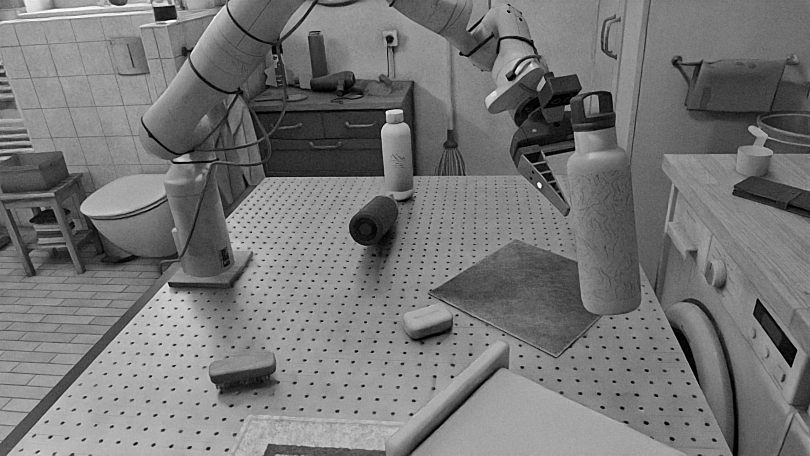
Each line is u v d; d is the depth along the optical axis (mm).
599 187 625
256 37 798
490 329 892
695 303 1200
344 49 2591
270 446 691
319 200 1399
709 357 1027
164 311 981
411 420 589
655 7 1595
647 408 722
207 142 993
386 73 2623
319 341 885
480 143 2732
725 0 1566
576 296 959
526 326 890
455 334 890
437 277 1042
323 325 923
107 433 725
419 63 2585
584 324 887
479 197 1367
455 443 579
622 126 1881
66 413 761
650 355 815
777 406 836
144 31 1827
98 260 2830
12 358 2126
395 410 743
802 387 776
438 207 1326
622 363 803
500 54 809
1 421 1821
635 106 1734
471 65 2564
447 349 852
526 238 1164
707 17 1592
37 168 2471
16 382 1998
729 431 975
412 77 2618
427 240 1177
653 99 1716
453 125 2705
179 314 971
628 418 708
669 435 680
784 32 1586
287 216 1322
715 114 1716
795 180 1100
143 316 976
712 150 1769
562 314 914
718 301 1061
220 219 1041
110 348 891
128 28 2450
